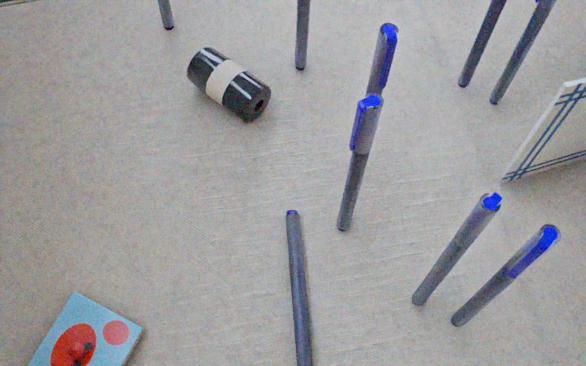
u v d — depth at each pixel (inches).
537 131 14.22
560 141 15.32
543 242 9.73
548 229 9.84
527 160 15.78
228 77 16.79
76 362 14.16
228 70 16.86
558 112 13.61
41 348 14.29
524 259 10.37
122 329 14.56
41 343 14.35
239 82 16.72
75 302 14.84
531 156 15.61
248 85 16.66
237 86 16.70
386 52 11.95
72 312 14.72
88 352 14.28
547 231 9.82
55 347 14.31
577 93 13.01
